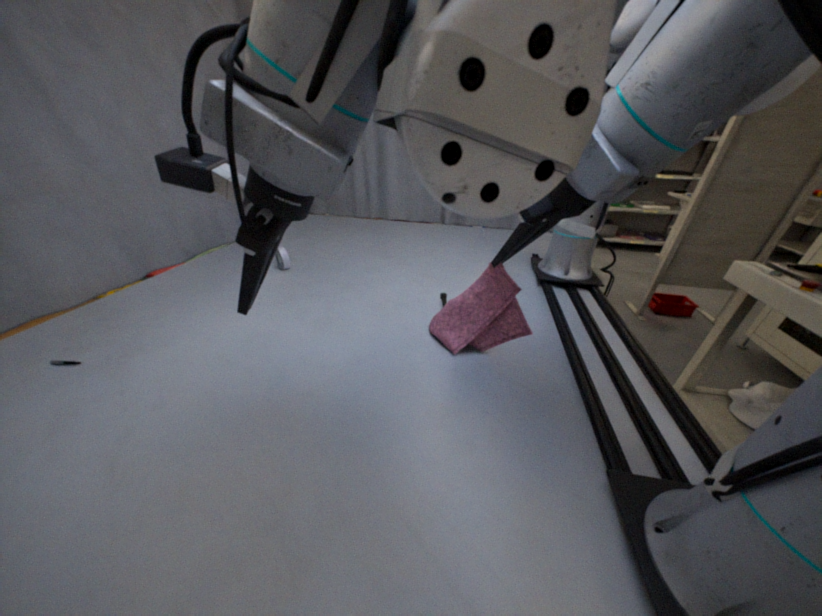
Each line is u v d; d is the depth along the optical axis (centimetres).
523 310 75.1
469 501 35.4
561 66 12.4
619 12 13.5
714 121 24.7
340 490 36.1
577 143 14.4
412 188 139.7
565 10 11.3
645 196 406.1
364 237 123.5
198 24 91.3
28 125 59.7
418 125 13.4
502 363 57.2
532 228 40.6
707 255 221.0
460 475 38.1
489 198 15.9
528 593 28.4
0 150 57.1
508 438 43.0
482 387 51.6
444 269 96.5
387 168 136.5
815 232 377.9
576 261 84.1
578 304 74.6
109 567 29.2
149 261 87.2
